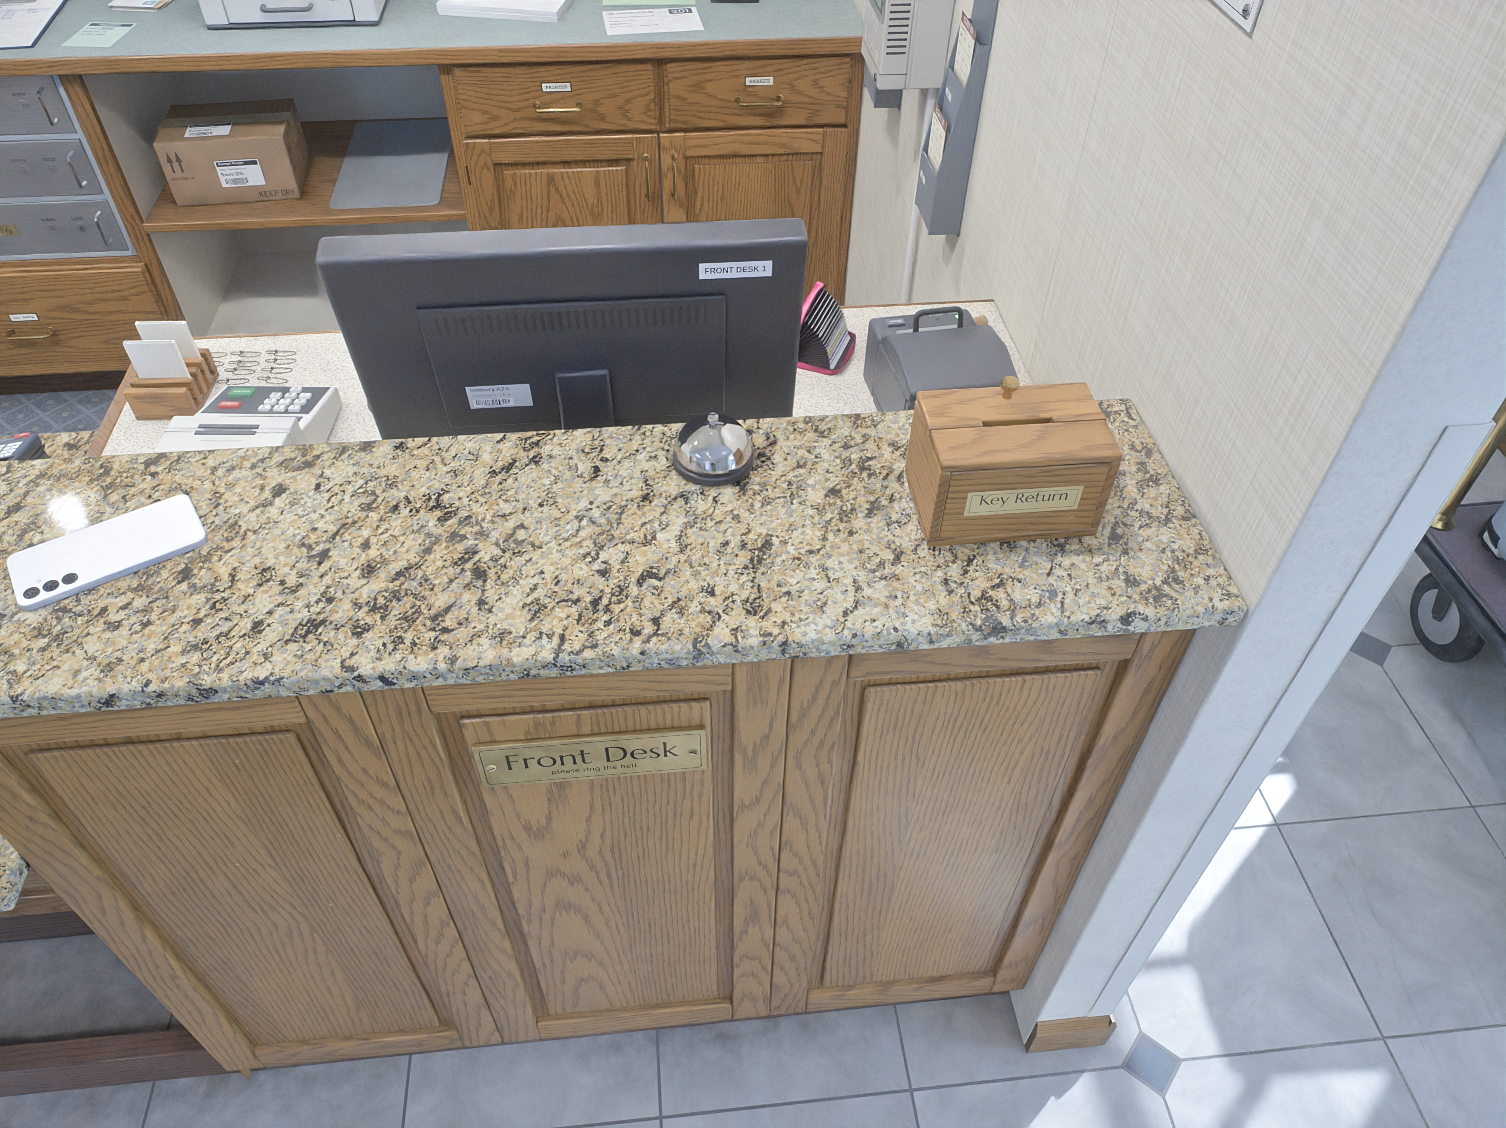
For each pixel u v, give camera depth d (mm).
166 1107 1693
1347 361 839
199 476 1099
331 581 1001
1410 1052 1778
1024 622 980
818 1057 1759
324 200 2666
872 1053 1764
